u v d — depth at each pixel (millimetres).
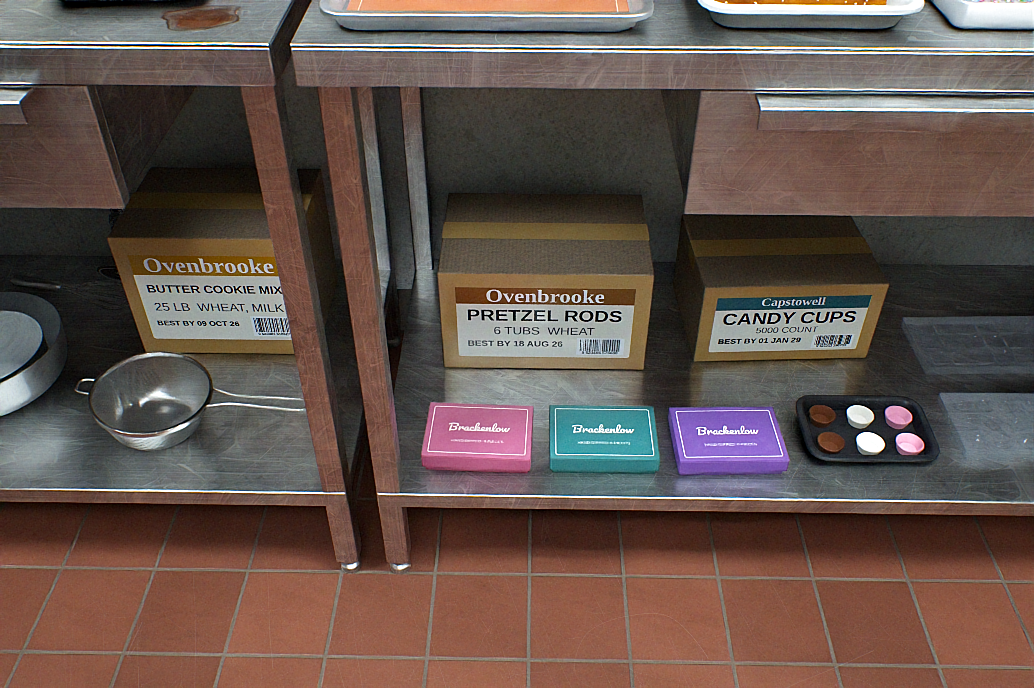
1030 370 1597
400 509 1414
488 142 1716
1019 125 925
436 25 925
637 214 1600
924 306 1731
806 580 1512
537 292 1494
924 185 1009
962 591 1496
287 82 1647
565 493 1390
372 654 1411
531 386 1567
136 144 1083
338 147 1022
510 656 1409
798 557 1546
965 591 1496
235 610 1469
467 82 936
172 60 927
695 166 999
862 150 984
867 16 921
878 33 933
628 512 1618
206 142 1726
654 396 1548
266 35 929
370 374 1237
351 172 1041
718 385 1568
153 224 1505
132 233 1485
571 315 1523
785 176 1005
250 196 1568
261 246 1482
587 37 925
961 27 937
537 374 1589
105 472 1422
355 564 1518
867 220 1809
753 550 1557
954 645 1423
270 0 1000
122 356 1625
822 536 1579
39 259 1844
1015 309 1724
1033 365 1606
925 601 1482
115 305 1733
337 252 1880
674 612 1466
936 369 1599
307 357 1220
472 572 1523
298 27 946
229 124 1702
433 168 1753
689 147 1024
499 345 1567
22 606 1475
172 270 1516
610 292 1491
